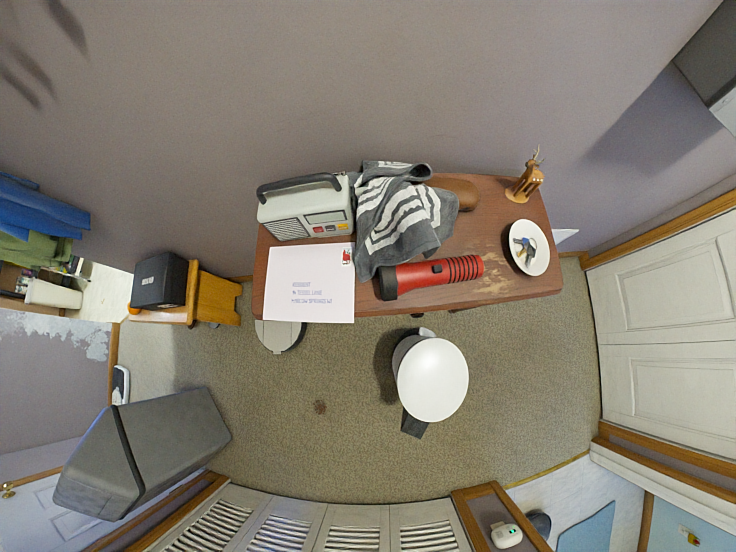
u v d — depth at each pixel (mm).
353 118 314
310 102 275
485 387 983
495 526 571
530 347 1011
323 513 780
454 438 932
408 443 942
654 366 551
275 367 1062
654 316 575
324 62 220
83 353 796
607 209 547
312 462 933
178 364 1077
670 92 137
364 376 1036
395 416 980
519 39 175
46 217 208
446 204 274
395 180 304
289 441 963
